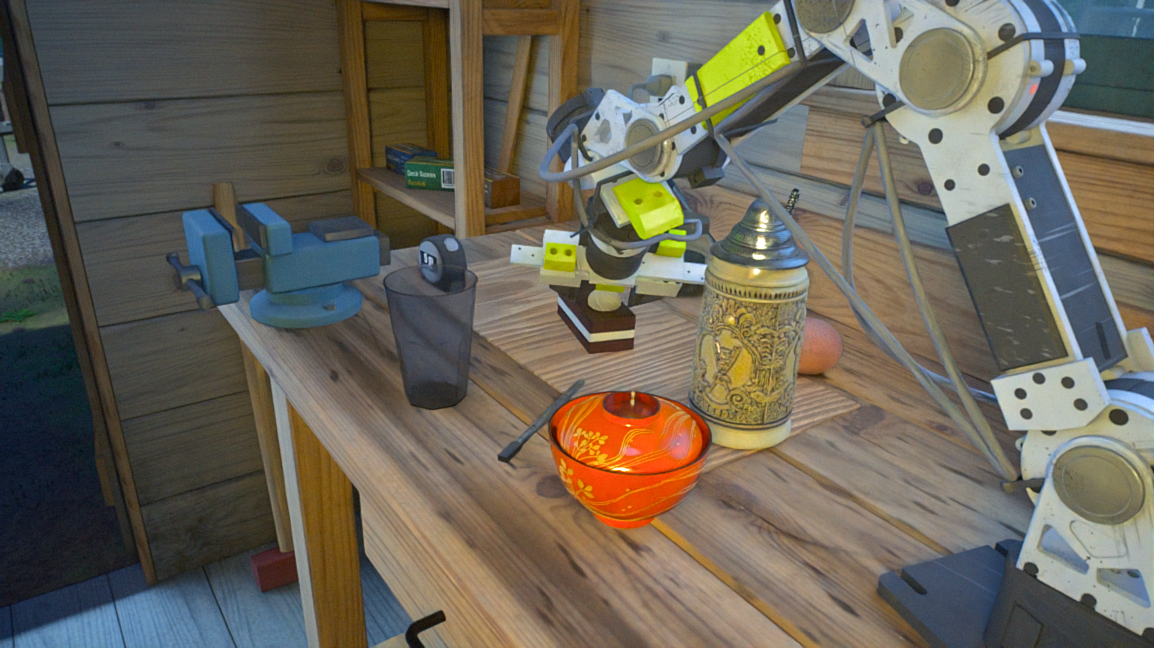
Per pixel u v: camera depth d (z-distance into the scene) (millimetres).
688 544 572
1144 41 742
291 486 1111
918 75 420
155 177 1491
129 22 1382
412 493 617
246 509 1847
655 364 833
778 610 513
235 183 1580
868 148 463
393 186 1526
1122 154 674
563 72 1306
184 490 1742
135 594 1748
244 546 1878
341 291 943
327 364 817
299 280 905
